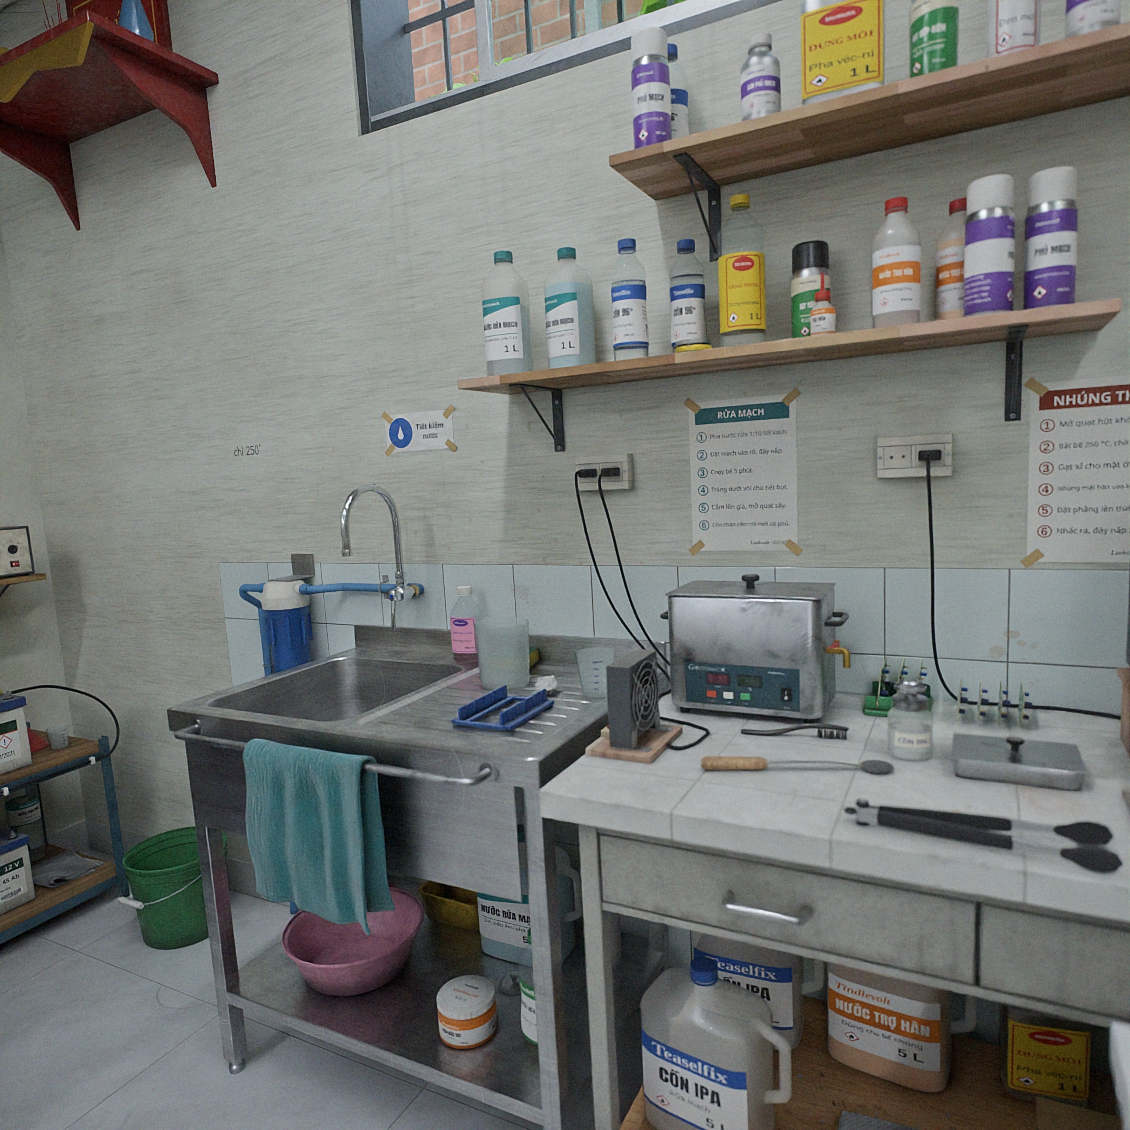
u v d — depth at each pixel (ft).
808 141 4.229
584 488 5.469
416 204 5.889
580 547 5.664
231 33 6.475
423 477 6.219
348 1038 4.914
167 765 8.292
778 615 4.304
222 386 7.109
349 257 6.246
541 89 5.305
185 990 6.502
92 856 9.011
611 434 5.428
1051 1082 4.215
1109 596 4.225
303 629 6.716
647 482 5.356
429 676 6.039
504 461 5.855
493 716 4.653
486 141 5.548
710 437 5.106
